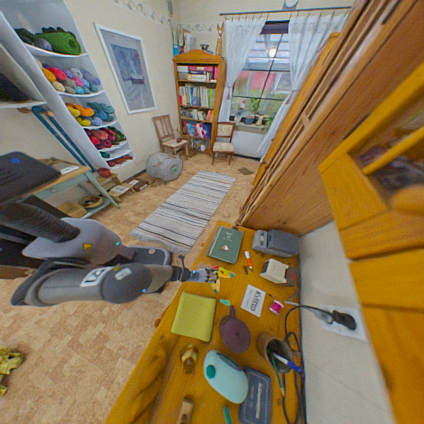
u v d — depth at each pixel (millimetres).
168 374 407
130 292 255
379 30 226
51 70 847
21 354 829
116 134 1355
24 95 826
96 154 1303
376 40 232
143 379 370
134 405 343
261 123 2542
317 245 626
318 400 358
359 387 299
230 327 428
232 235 749
